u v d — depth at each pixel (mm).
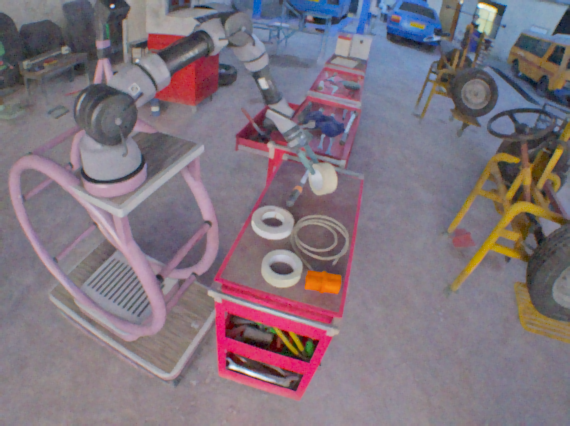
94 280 1425
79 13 4344
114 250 1684
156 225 2143
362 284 1960
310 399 1392
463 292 1972
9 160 2521
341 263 1010
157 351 1295
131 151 768
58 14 4068
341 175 1392
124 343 1294
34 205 2123
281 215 1117
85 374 1311
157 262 1568
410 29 8583
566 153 1370
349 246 1071
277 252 975
